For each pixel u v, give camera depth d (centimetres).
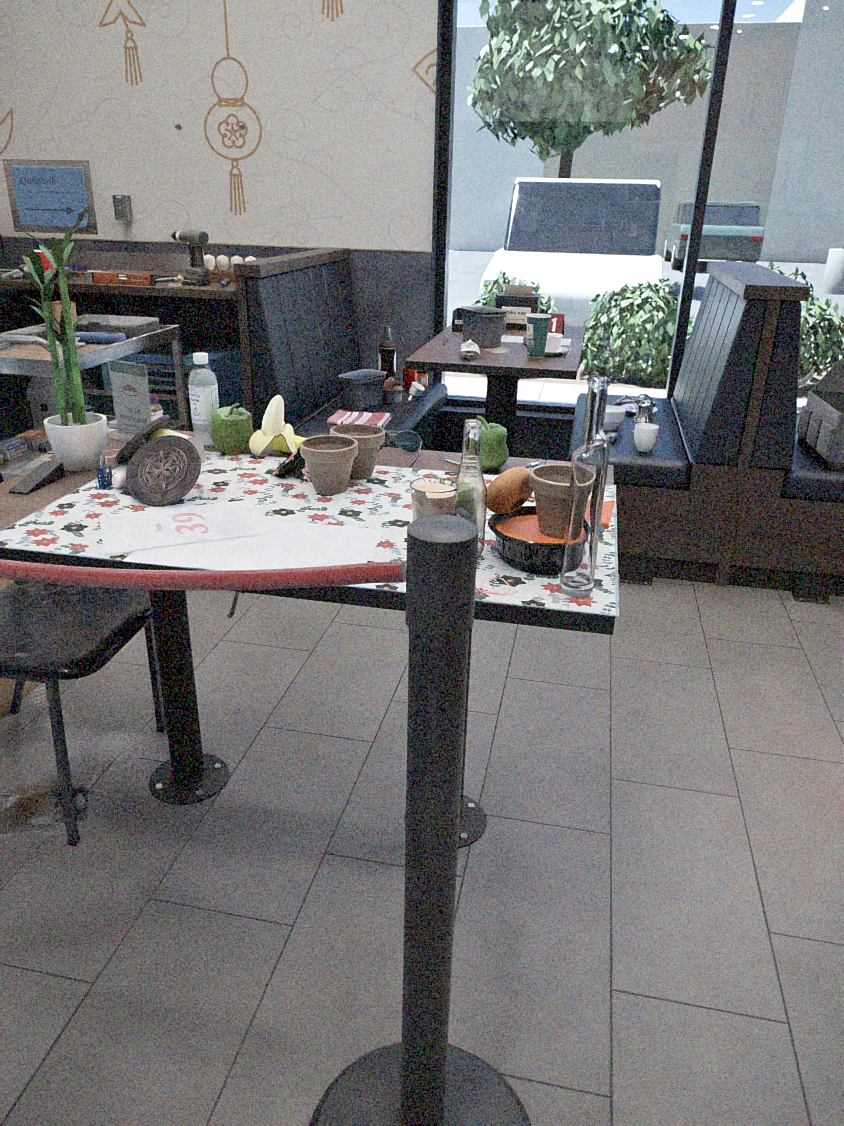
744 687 243.9
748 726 225.7
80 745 211.7
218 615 278.1
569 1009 145.8
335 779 201.6
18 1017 142.1
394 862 177.0
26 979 148.9
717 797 198.5
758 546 298.8
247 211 401.0
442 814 92.9
